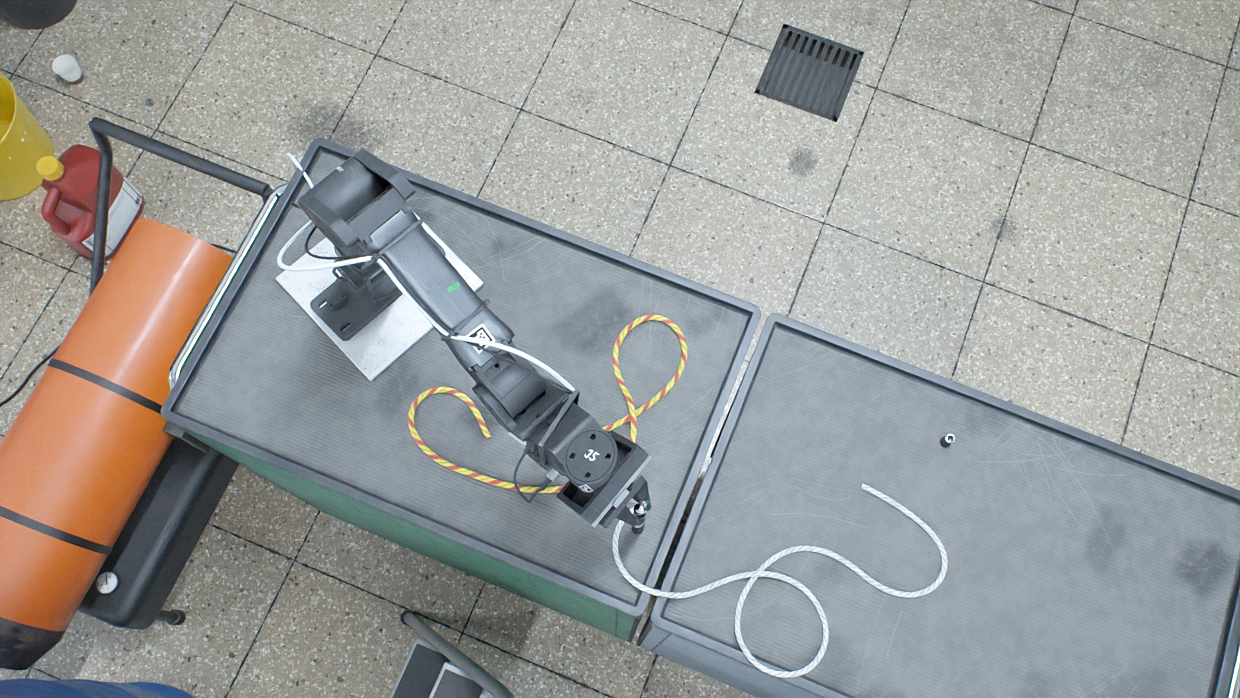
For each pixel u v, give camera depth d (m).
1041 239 2.512
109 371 1.846
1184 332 2.446
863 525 1.364
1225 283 2.484
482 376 1.056
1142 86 2.641
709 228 2.510
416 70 2.628
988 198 2.543
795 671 1.291
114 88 2.601
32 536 1.768
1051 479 1.385
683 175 2.551
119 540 2.034
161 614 2.117
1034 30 2.686
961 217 2.527
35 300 2.433
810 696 1.374
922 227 2.517
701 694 2.191
